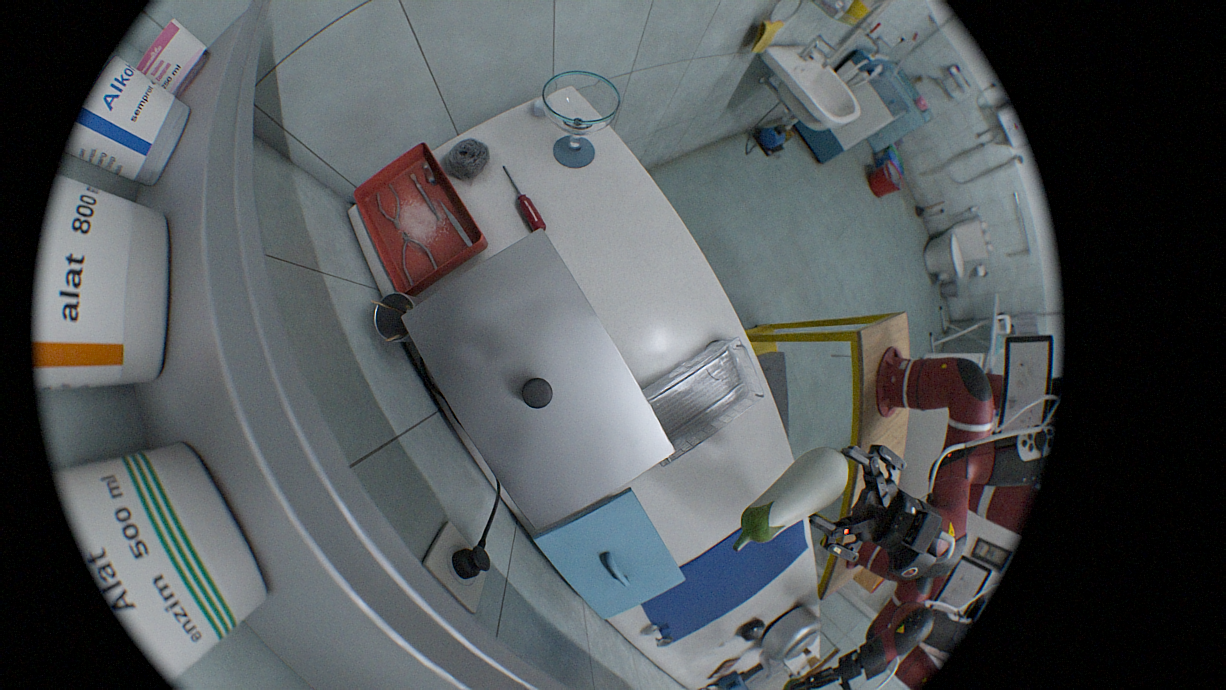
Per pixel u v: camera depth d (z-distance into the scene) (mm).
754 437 478
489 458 279
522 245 285
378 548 54
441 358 282
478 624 60
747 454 477
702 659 454
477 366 282
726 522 472
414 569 59
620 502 390
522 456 279
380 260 490
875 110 706
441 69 366
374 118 384
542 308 283
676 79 678
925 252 1357
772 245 1378
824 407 1346
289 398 55
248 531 51
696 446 478
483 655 51
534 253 285
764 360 1108
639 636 462
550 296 284
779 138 1256
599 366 282
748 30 475
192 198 55
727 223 1381
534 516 277
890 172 1113
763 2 344
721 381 482
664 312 486
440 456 390
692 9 384
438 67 359
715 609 459
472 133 498
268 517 52
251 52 62
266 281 62
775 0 327
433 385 479
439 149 497
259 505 52
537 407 257
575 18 363
